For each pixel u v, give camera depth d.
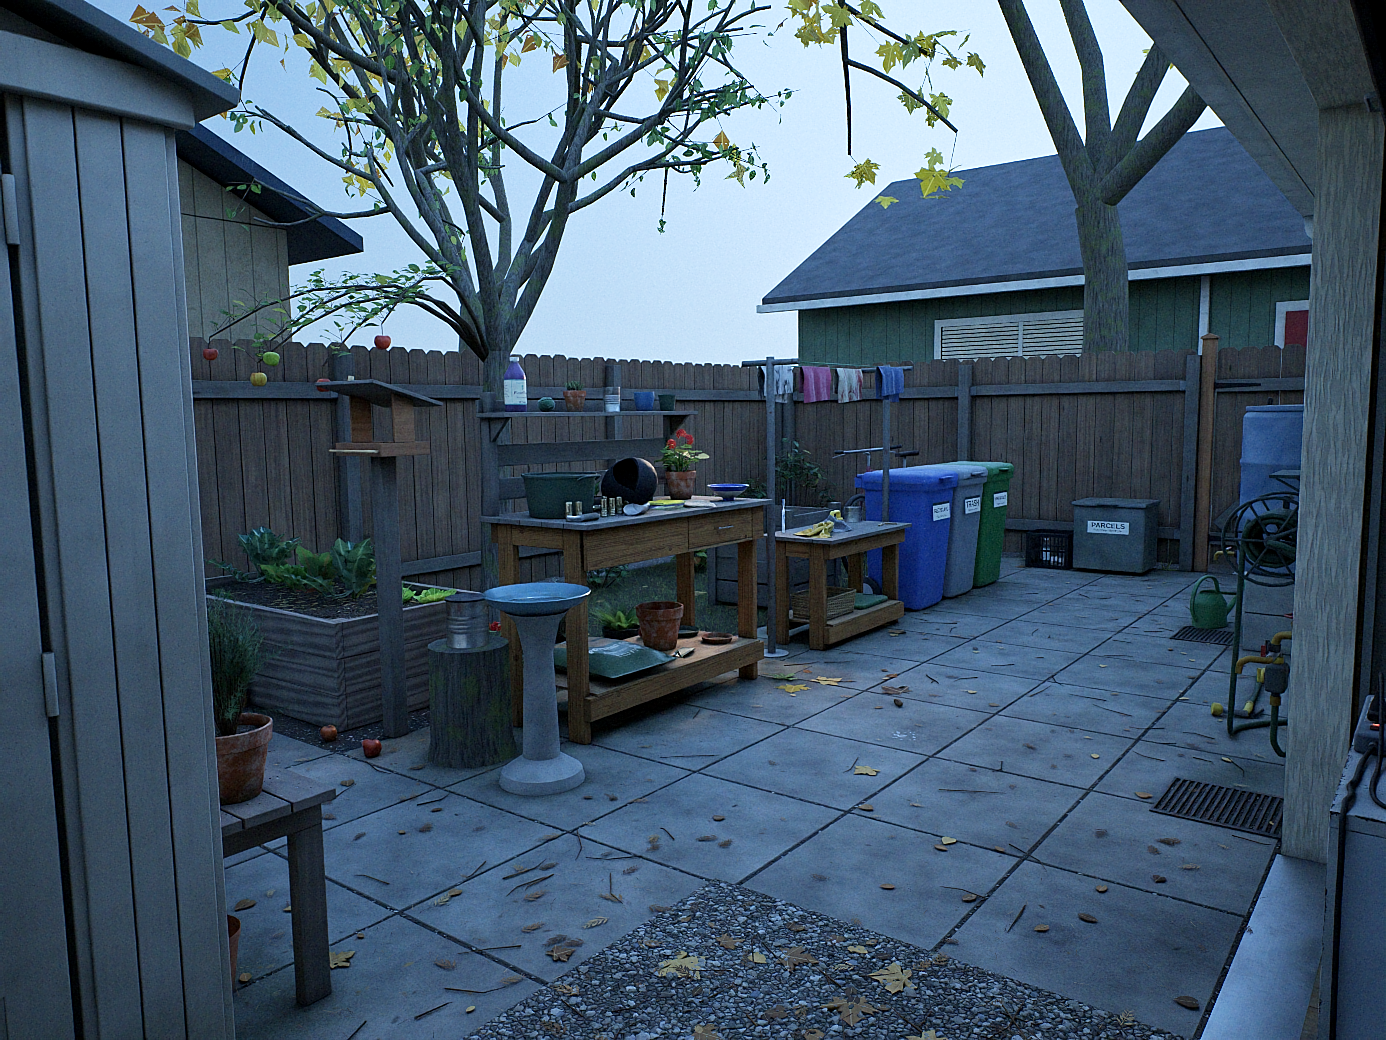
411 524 6.488
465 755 3.587
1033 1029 2.016
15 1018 1.385
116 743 1.470
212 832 1.600
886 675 4.757
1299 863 2.735
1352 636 2.640
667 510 4.170
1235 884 2.629
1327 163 2.577
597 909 2.542
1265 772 3.433
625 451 4.667
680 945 2.361
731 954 2.318
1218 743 3.737
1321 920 2.434
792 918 2.480
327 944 2.169
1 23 1.314
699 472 8.922
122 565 1.463
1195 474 7.582
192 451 1.542
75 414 1.403
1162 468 7.792
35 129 1.345
